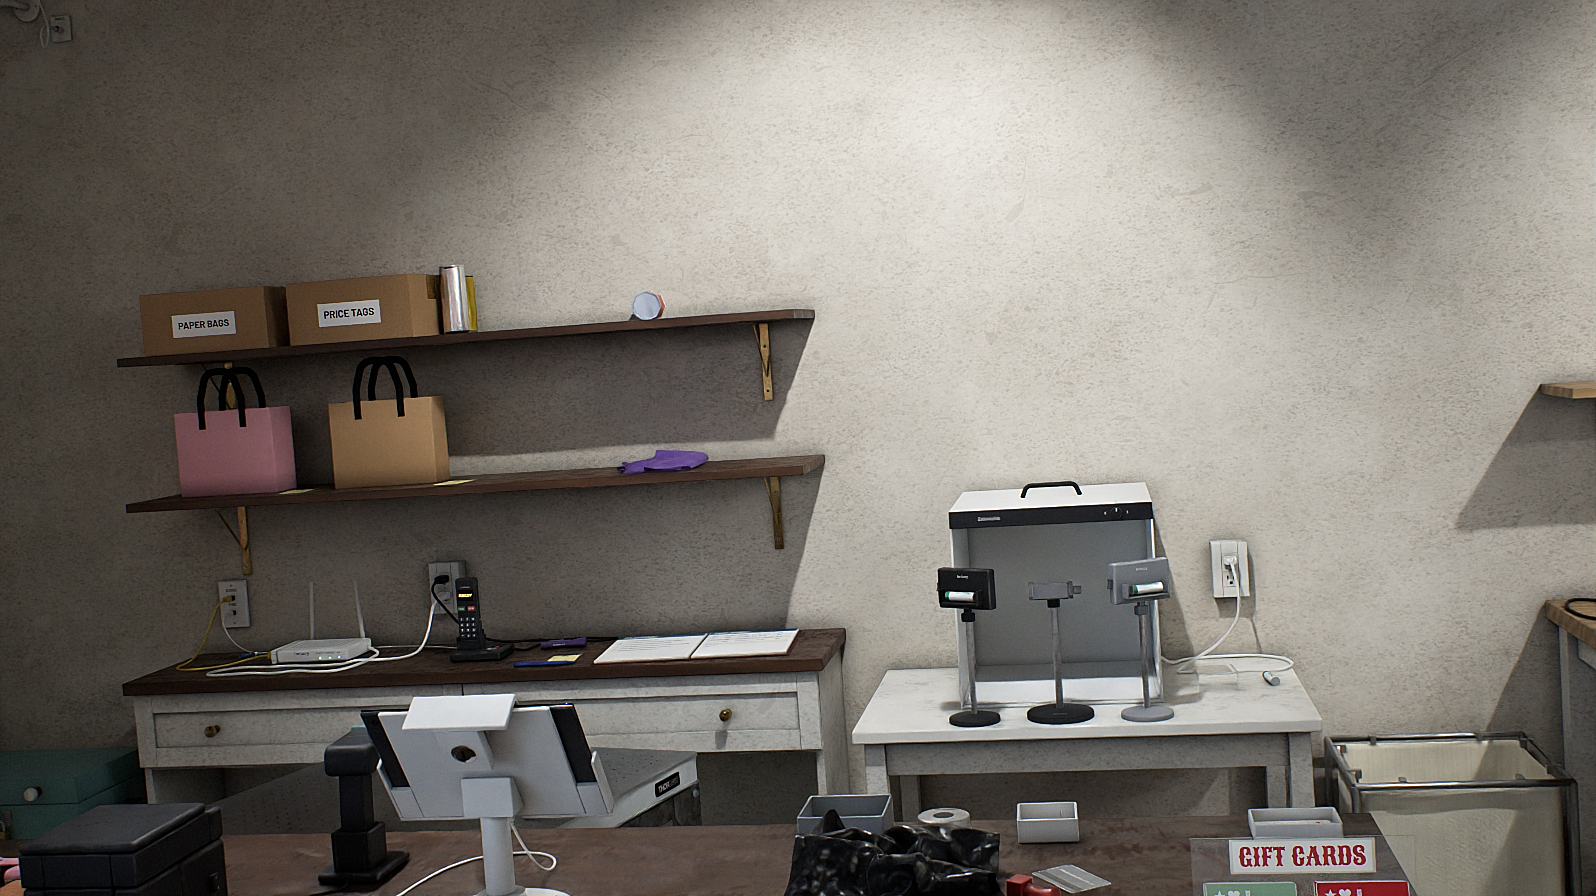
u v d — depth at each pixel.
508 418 3.937
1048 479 3.734
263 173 3.997
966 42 3.695
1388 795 3.267
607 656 3.628
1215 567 3.645
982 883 1.814
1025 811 2.149
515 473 3.907
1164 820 2.135
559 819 2.810
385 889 2.078
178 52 4.011
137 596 4.133
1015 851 2.052
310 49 3.954
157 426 4.091
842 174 3.763
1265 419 3.645
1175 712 3.215
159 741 3.788
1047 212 3.692
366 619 4.034
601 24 3.831
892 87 3.730
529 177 3.886
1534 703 3.593
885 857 1.855
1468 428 3.576
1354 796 3.255
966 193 3.719
